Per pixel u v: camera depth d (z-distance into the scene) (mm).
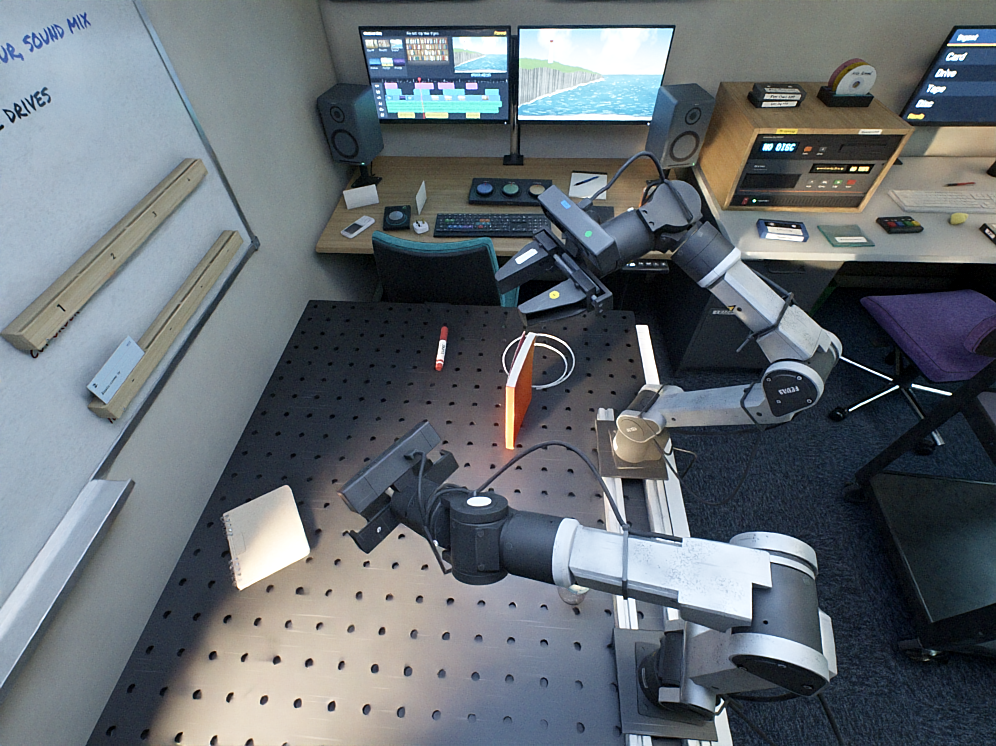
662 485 863
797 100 1612
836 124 1541
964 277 2175
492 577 427
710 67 1822
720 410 660
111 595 916
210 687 695
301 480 915
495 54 1657
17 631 698
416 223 1704
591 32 1591
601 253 466
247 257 1304
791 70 1814
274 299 1488
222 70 1199
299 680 699
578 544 397
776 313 534
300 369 1105
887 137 1539
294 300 1620
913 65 1779
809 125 1539
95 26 829
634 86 1710
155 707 680
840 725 1333
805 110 1620
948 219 1701
